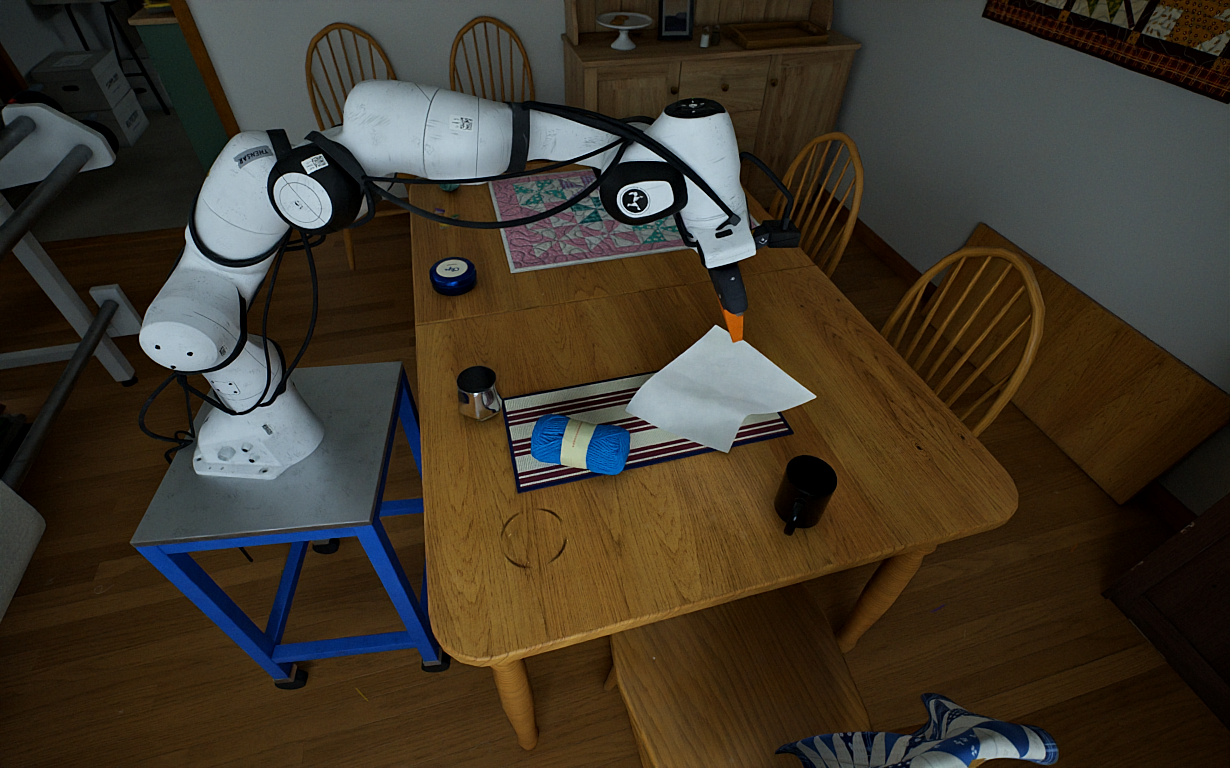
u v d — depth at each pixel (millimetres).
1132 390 1843
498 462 1047
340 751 1364
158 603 1609
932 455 1076
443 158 699
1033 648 1561
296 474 1061
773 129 2942
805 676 1082
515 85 2908
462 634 828
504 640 823
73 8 3932
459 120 685
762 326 1339
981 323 2322
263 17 2462
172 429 2056
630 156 705
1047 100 2002
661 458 1055
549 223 1648
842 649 1523
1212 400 1660
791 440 1096
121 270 2747
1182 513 1804
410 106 680
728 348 927
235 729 1393
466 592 872
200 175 3460
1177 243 1706
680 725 1021
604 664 1513
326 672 1488
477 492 1000
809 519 939
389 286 2691
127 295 2608
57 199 3223
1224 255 1604
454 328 1315
